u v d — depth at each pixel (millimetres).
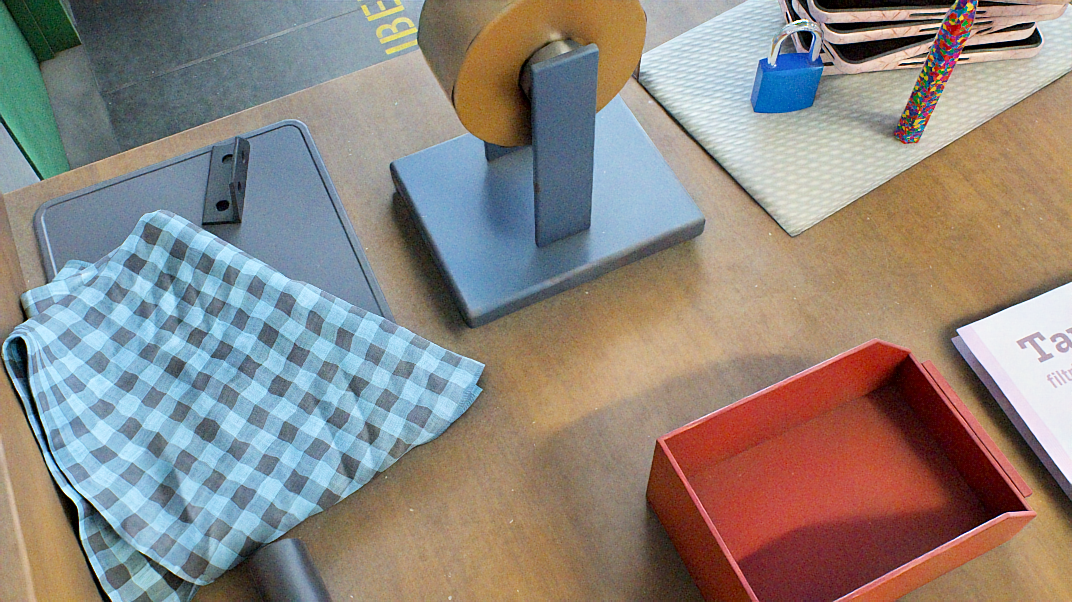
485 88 513
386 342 592
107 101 1911
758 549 540
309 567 518
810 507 552
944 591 531
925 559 464
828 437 573
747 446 564
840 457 567
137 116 1890
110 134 1868
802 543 542
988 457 529
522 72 516
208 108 1897
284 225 660
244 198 673
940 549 466
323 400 580
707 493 557
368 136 700
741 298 626
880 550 539
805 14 704
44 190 681
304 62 1954
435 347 595
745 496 556
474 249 624
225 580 541
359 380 583
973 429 538
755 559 538
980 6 671
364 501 563
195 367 592
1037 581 533
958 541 468
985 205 660
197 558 529
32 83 1788
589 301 627
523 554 545
